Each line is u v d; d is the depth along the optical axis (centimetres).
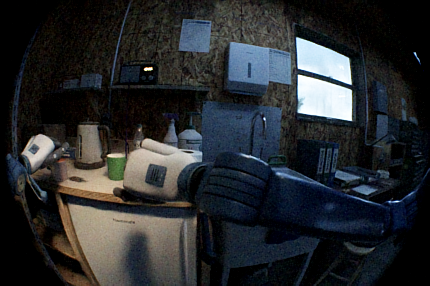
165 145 32.7
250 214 19.4
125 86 98.4
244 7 125.9
